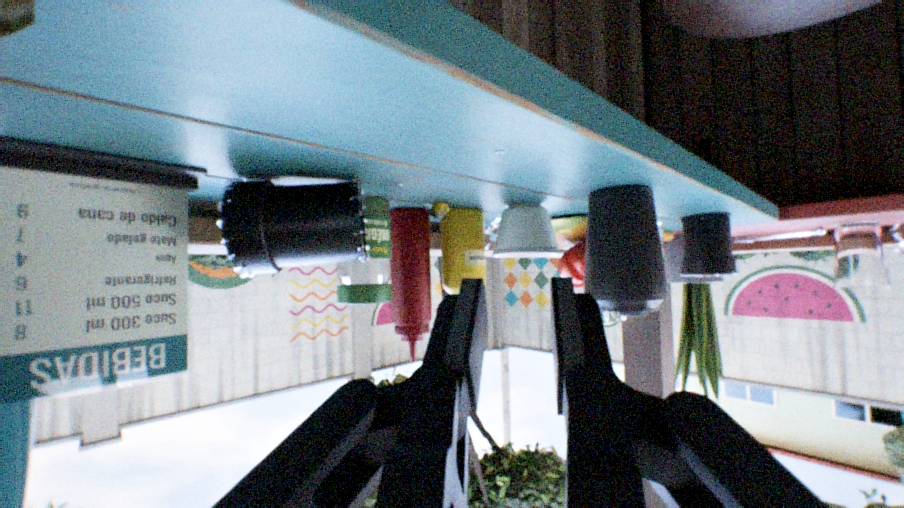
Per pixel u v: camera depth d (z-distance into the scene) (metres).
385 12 0.144
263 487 0.075
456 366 0.099
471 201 0.474
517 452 5.178
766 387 5.204
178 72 0.160
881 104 0.979
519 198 0.463
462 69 0.171
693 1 0.430
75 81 0.165
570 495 0.063
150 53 0.146
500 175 0.349
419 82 0.174
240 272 0.319
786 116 1.116
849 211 0.738
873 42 0.990
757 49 1.166
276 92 0.180
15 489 1.958
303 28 0.134
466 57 0.173
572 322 0.103
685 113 1.308
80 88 0.171
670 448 0.077
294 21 0.130
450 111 0.207
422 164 0.306
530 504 4.615
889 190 0.969
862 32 1.005
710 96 1.254
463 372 0.099
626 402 0.081
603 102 0.266
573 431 0.077
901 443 6.956
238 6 0.122
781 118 1.124
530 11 0.917
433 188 0.394
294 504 0.075
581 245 0.599
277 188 0.319
